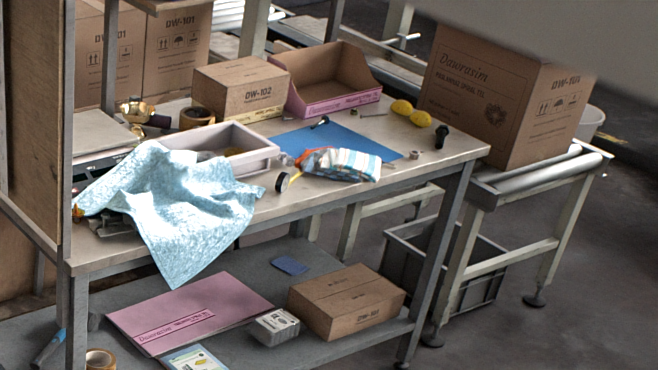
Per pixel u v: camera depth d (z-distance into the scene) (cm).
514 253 317.2
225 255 329.9
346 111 278.6
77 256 212.9
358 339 291.2
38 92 194.5
